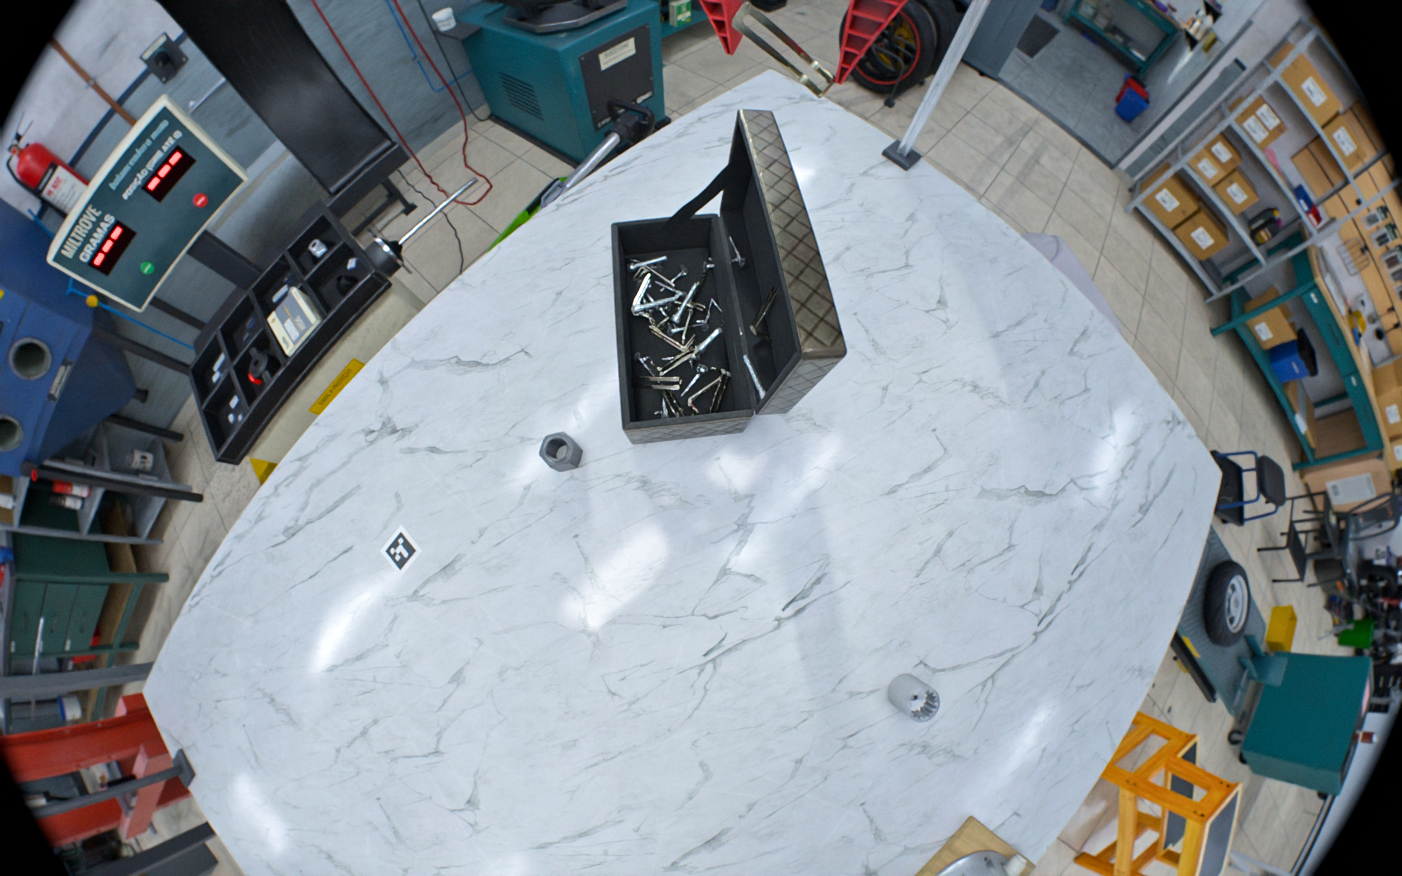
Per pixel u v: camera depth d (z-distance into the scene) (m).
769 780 0.384
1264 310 1.179
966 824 0.355
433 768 0.379
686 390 0.475
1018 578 0.435
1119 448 0.477
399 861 0.340
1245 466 1.379
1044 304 0.533
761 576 0.440
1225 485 1.254
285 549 0.437
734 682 0.412
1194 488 0.460
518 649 0.418
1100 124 2.044
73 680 0.241
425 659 0.411
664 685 0.411
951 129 1.853
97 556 0.869
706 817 0.373
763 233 0.397
